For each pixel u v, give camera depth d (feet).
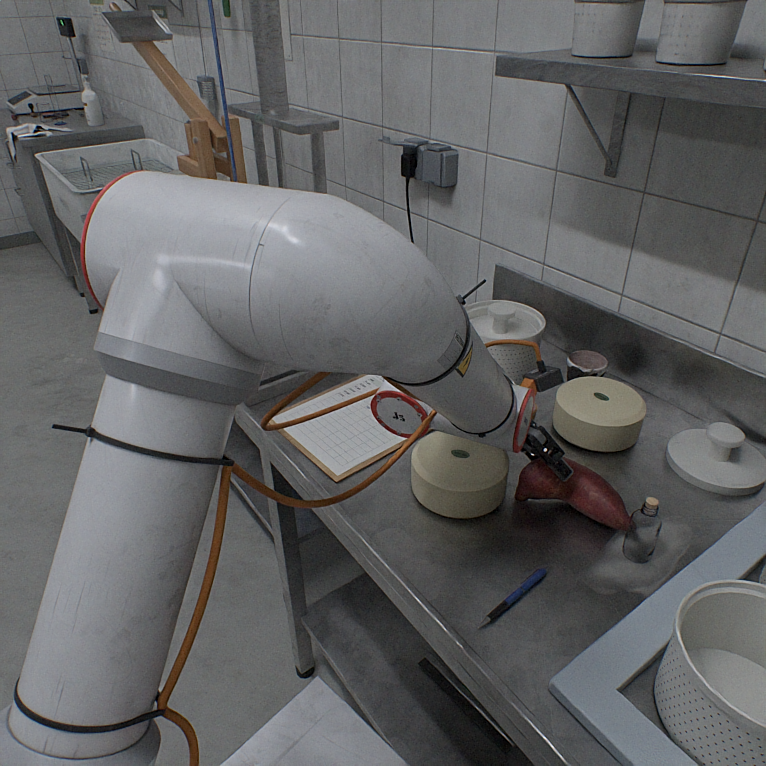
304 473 3.163
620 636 2.379
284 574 4.527
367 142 5.627
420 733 4.042
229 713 4.982
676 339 3.624
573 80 2.894
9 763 1.241
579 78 2.865
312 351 1.210
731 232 3.229
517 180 4.311
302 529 5.677
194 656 5.414
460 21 4.263
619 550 2.824
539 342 3.899
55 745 1.257
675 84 2.518
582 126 3.749
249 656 5.406
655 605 2.495
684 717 2.018
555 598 2.609
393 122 5.225
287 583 4.544
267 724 2.113
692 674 1.921
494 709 2.248
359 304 1.158
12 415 8.572
